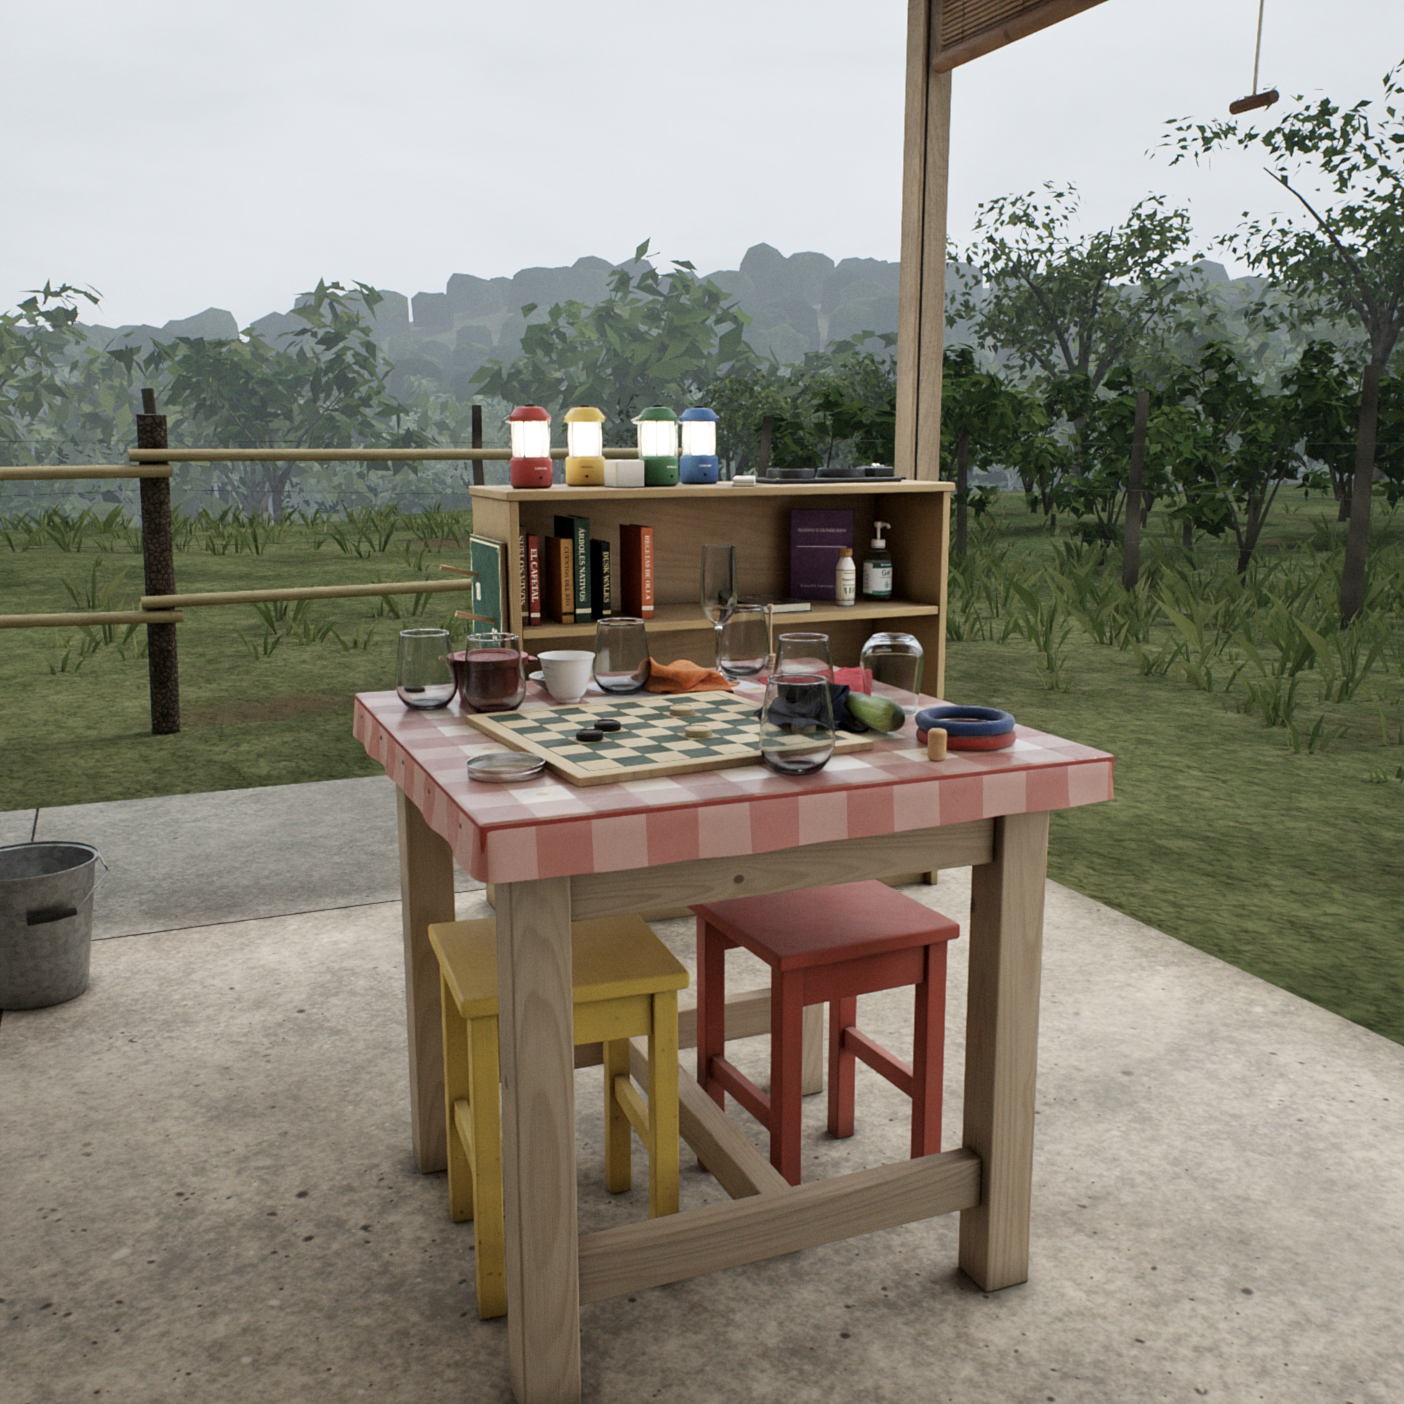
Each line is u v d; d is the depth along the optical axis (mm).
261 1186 2157
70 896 2810
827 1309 1850
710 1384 1707
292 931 3254
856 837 1586
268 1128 2335
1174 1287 1899
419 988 2126
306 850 3884
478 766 1651
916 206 3589
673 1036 1841
